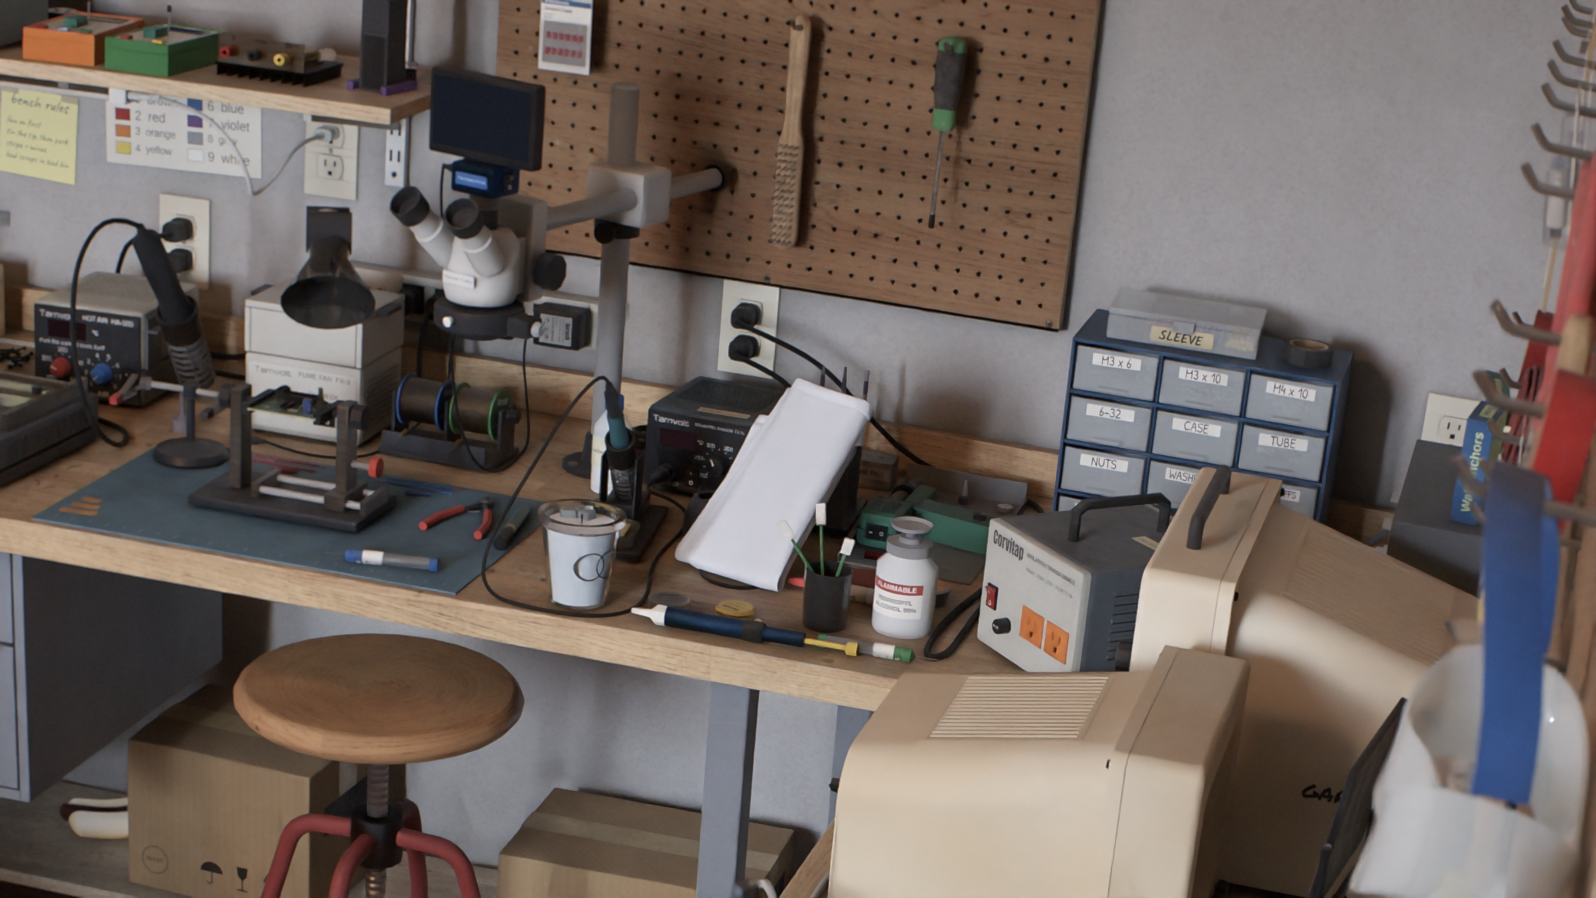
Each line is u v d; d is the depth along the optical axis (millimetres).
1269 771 2387
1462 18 3079
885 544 3128
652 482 3197
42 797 3796
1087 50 3158
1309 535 2530
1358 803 2228
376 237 3465
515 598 2895
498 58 3312
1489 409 2669
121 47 3150
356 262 3473
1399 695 2340
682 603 2884
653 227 3354
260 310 3233
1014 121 3209
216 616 3524
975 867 2152
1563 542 1726
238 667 3750
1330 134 3162
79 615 3168
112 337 3298
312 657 3176
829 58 3227
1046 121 3201
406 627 3670
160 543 2936
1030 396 3362
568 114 3321
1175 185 3224
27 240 3571
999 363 3355
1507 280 3183
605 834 3525
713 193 3321
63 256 3569
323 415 2995
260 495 3051
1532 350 2310
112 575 3228
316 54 3211
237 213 3493
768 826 3598
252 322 3241
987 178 3242
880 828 2156
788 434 3033
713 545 3006
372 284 3454
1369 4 3095
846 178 3279
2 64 3170
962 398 3382
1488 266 3181
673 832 3552
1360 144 3159
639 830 3546
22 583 3025
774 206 3272
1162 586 2326
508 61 3311
